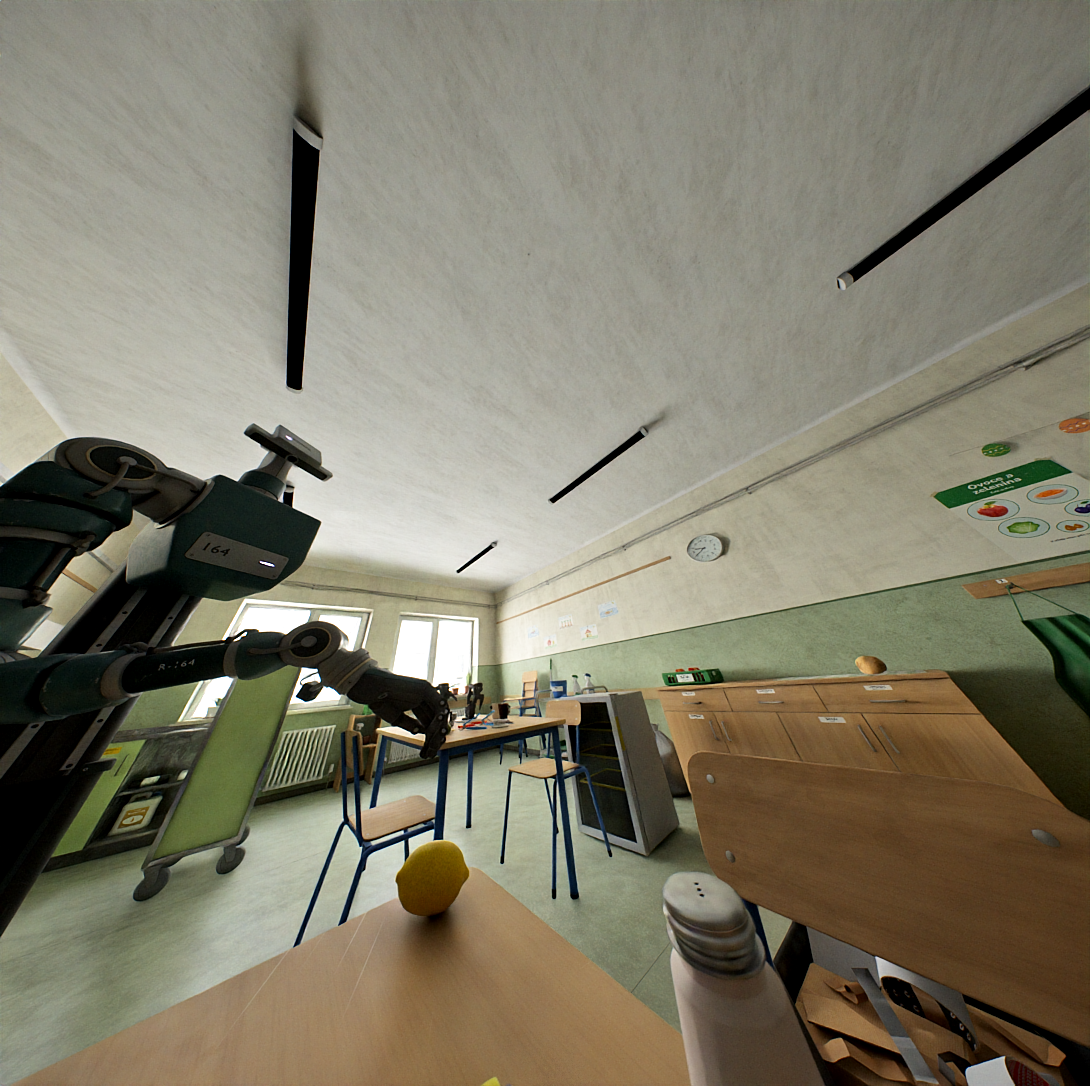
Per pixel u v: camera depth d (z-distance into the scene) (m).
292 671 2.246
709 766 0.440
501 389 1.932
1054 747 1.309
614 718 1.791
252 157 1.043
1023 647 1.434
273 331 1.531
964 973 0.237
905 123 1.090
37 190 1.071
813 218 1.304
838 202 1.264
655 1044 0.159
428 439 2.263
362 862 0.935
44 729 0.374
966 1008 0.362
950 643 1.598
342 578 4.256
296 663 0.345
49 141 0.983
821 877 0.314
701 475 2.960
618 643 3.273
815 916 0.305
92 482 0.379
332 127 1.002
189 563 0.447
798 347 1.834
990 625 1.521
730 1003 0.107
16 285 1.295
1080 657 1.289
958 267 1.516
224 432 2.061
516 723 1.584
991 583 1.544
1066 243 1.460
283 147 1.030
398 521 3.288
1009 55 0.980
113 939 1.213
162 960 1.087
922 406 1.954
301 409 1.948
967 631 1.568
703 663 2.533
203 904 1.386
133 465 0.406
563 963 0.209
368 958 0.227
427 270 1.360
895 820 0.296
